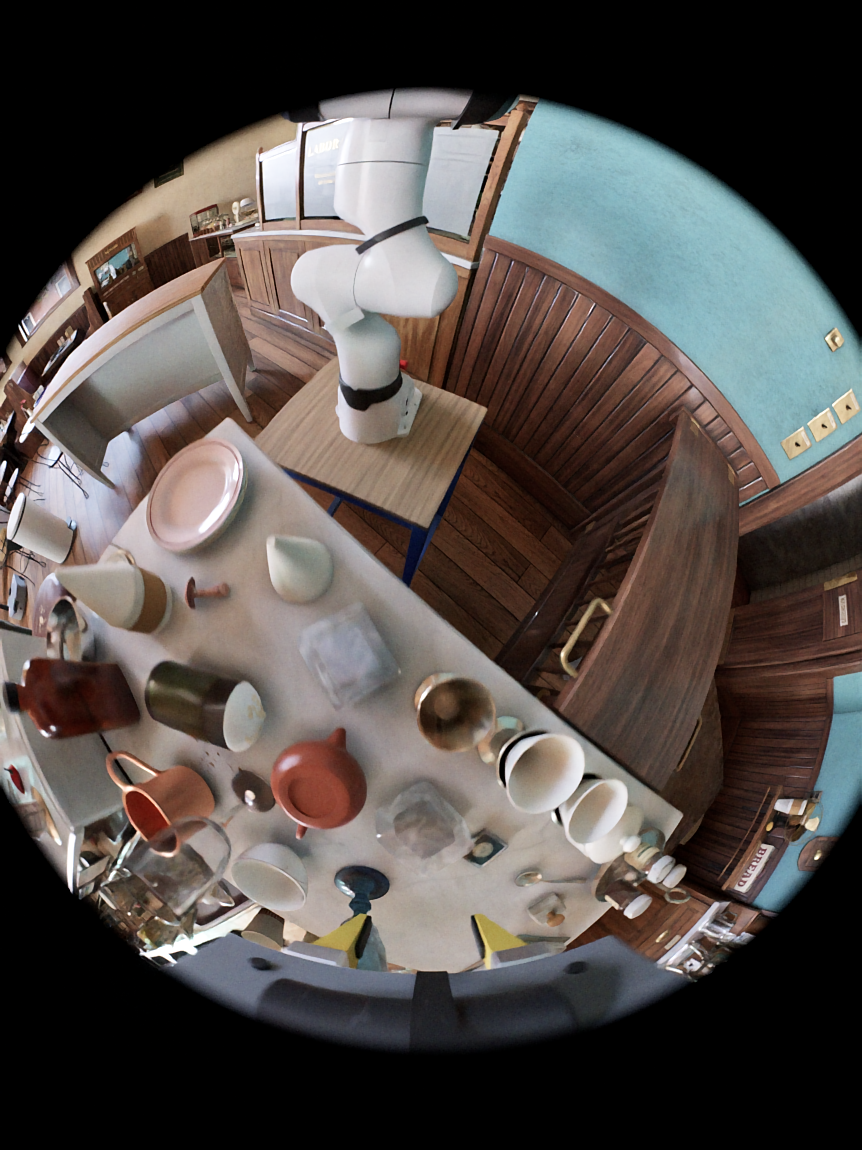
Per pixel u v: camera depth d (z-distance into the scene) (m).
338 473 0.543
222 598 0.283
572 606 0.862
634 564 0.402
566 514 1.400
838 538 0.645
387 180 0.103
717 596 0.417
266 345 1.536
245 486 0.300
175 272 1.419
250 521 0.311
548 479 1.312
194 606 0.268
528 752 0.255
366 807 0.251
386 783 0.263
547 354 0.827
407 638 0.309
